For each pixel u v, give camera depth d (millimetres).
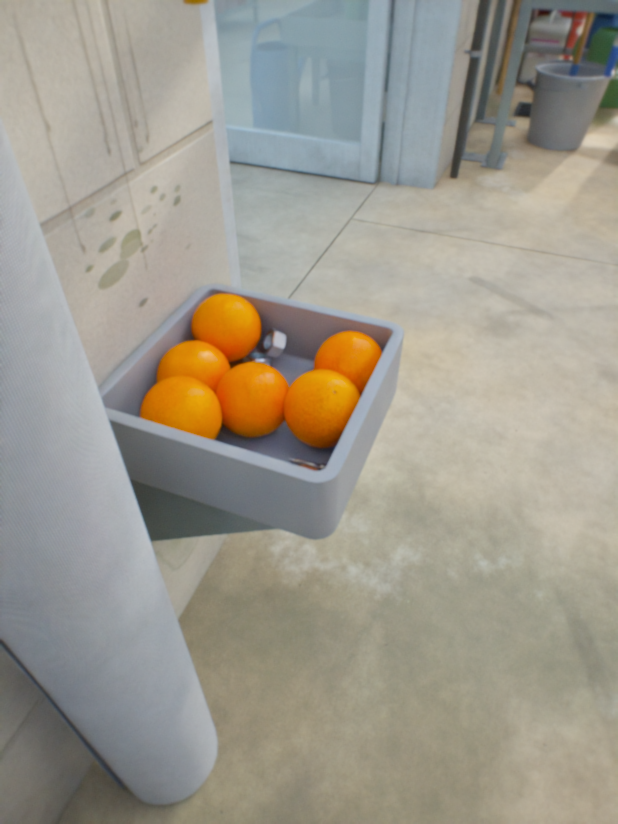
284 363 681
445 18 1688
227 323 606
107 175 479
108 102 458
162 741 558
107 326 530
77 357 297
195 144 587
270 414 550
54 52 399
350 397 535
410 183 2045
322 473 459
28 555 315
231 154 2180
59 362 277
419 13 1704
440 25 1704
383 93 1866
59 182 433
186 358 571
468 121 2159
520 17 1847
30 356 257
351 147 1992
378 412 571
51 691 447
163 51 504
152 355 588
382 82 1824
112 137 473
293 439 590
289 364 679
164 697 515
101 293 510
